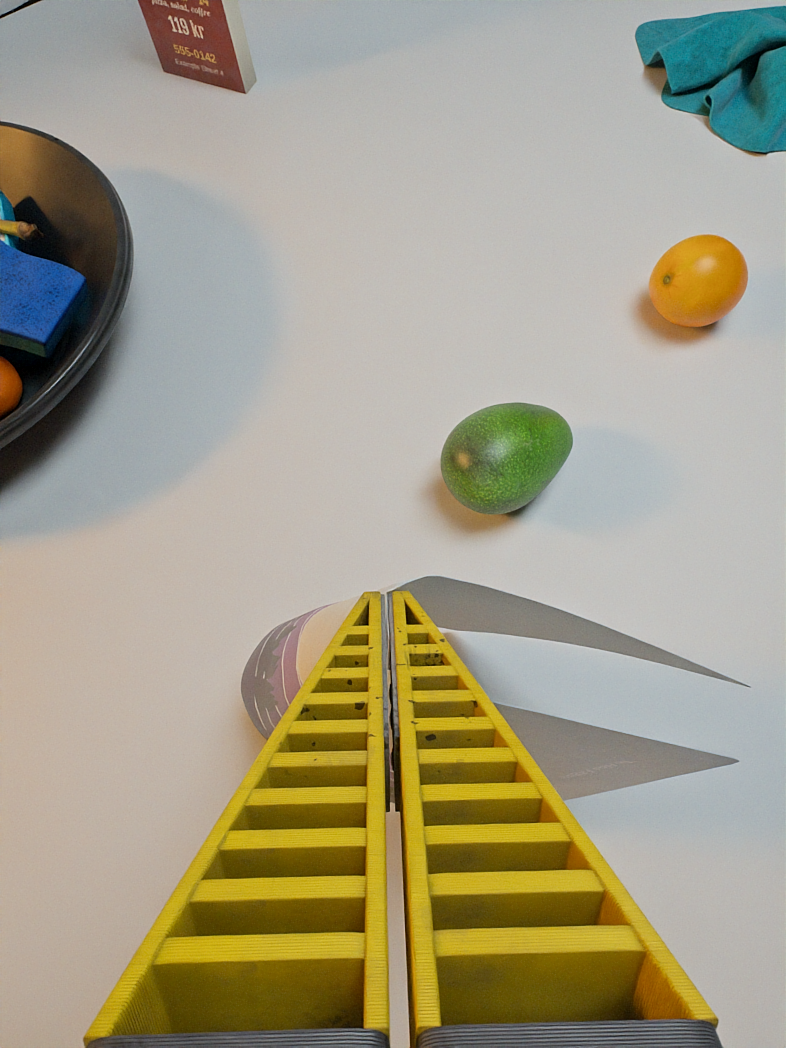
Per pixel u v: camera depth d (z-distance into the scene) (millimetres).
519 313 531
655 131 605
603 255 550
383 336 529
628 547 446
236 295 555
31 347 484
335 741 123
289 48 686
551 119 620
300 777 116
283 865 101
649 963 83
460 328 528
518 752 116
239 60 632
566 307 530
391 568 450
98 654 437
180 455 496
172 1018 89
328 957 83
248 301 552
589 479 468
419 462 481
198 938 86
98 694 427
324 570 452
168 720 418
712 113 592
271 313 546
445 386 507
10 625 449
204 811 395
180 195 608
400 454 485
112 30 716
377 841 99
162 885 380
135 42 705
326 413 503
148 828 393
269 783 116
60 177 542
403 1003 351
